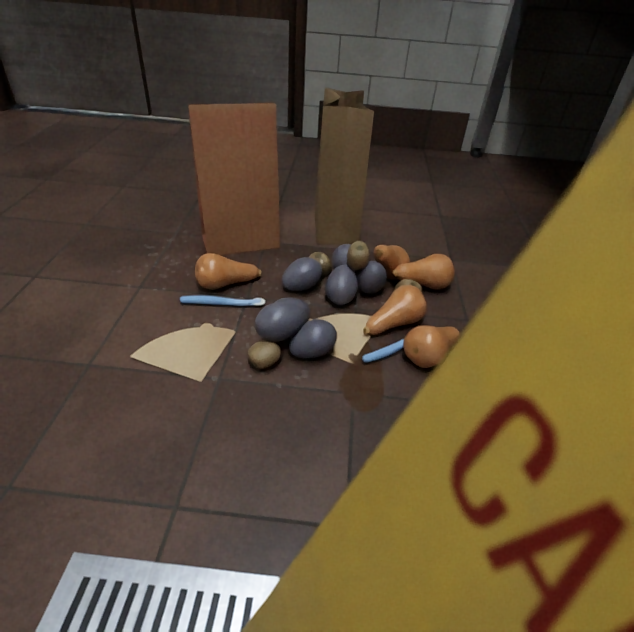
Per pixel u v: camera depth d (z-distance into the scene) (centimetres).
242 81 144.9
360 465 58.2
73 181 115.9
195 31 137.2
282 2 130.7
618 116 66.9
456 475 14.5
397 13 126.6
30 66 147.7
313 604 23.5
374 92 140.0
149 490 54.1
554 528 11.2
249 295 83.9
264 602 30.4
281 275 89.4
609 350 10.4
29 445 57.8
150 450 58.2
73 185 114.2
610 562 10.0
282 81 143.9
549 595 11.2
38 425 60.1
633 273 10.1
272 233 94.6
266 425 62.1
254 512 52.8
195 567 47.8
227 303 80.4
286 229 103.3
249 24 134.8
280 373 69.6
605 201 10.8
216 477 55.8
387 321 75.6
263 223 92.7
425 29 128.4
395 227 106.9
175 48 140.6
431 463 15.8
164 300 81.4
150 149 135.1
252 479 55.9
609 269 10.6
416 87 138.1
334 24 129.6
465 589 13.9
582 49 128.1
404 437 17.4
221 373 68.9
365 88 139.5
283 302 69.3
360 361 72.4
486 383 13.8
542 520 11.6
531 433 12.2
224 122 80.6
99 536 49.8
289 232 102.3
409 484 16.9
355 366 71.5
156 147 136.6
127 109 153.7
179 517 51.8
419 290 77.4
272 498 54.2
